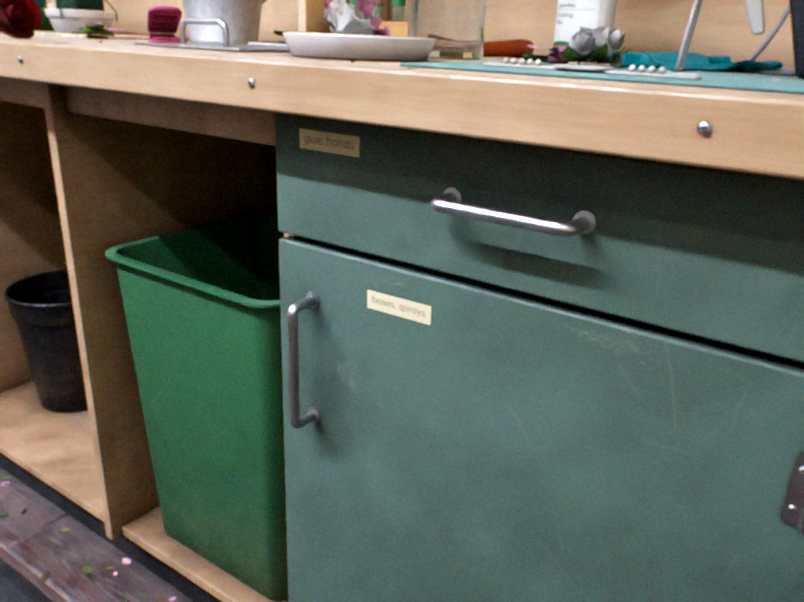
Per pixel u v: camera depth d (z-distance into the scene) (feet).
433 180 1.961
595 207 1.714
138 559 4.096
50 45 2.537
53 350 4.694
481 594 2.308
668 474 1.802
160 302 3.096
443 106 1.678
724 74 2.172
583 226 1.687
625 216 1.677
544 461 2.013
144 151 3.409
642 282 1.699
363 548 2.590
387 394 2.298
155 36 3.306
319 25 3.726
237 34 3.754
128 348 3.604
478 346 2.033
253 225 3.976
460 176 1.908
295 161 2.241
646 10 3.386
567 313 1.842
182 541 3.701
